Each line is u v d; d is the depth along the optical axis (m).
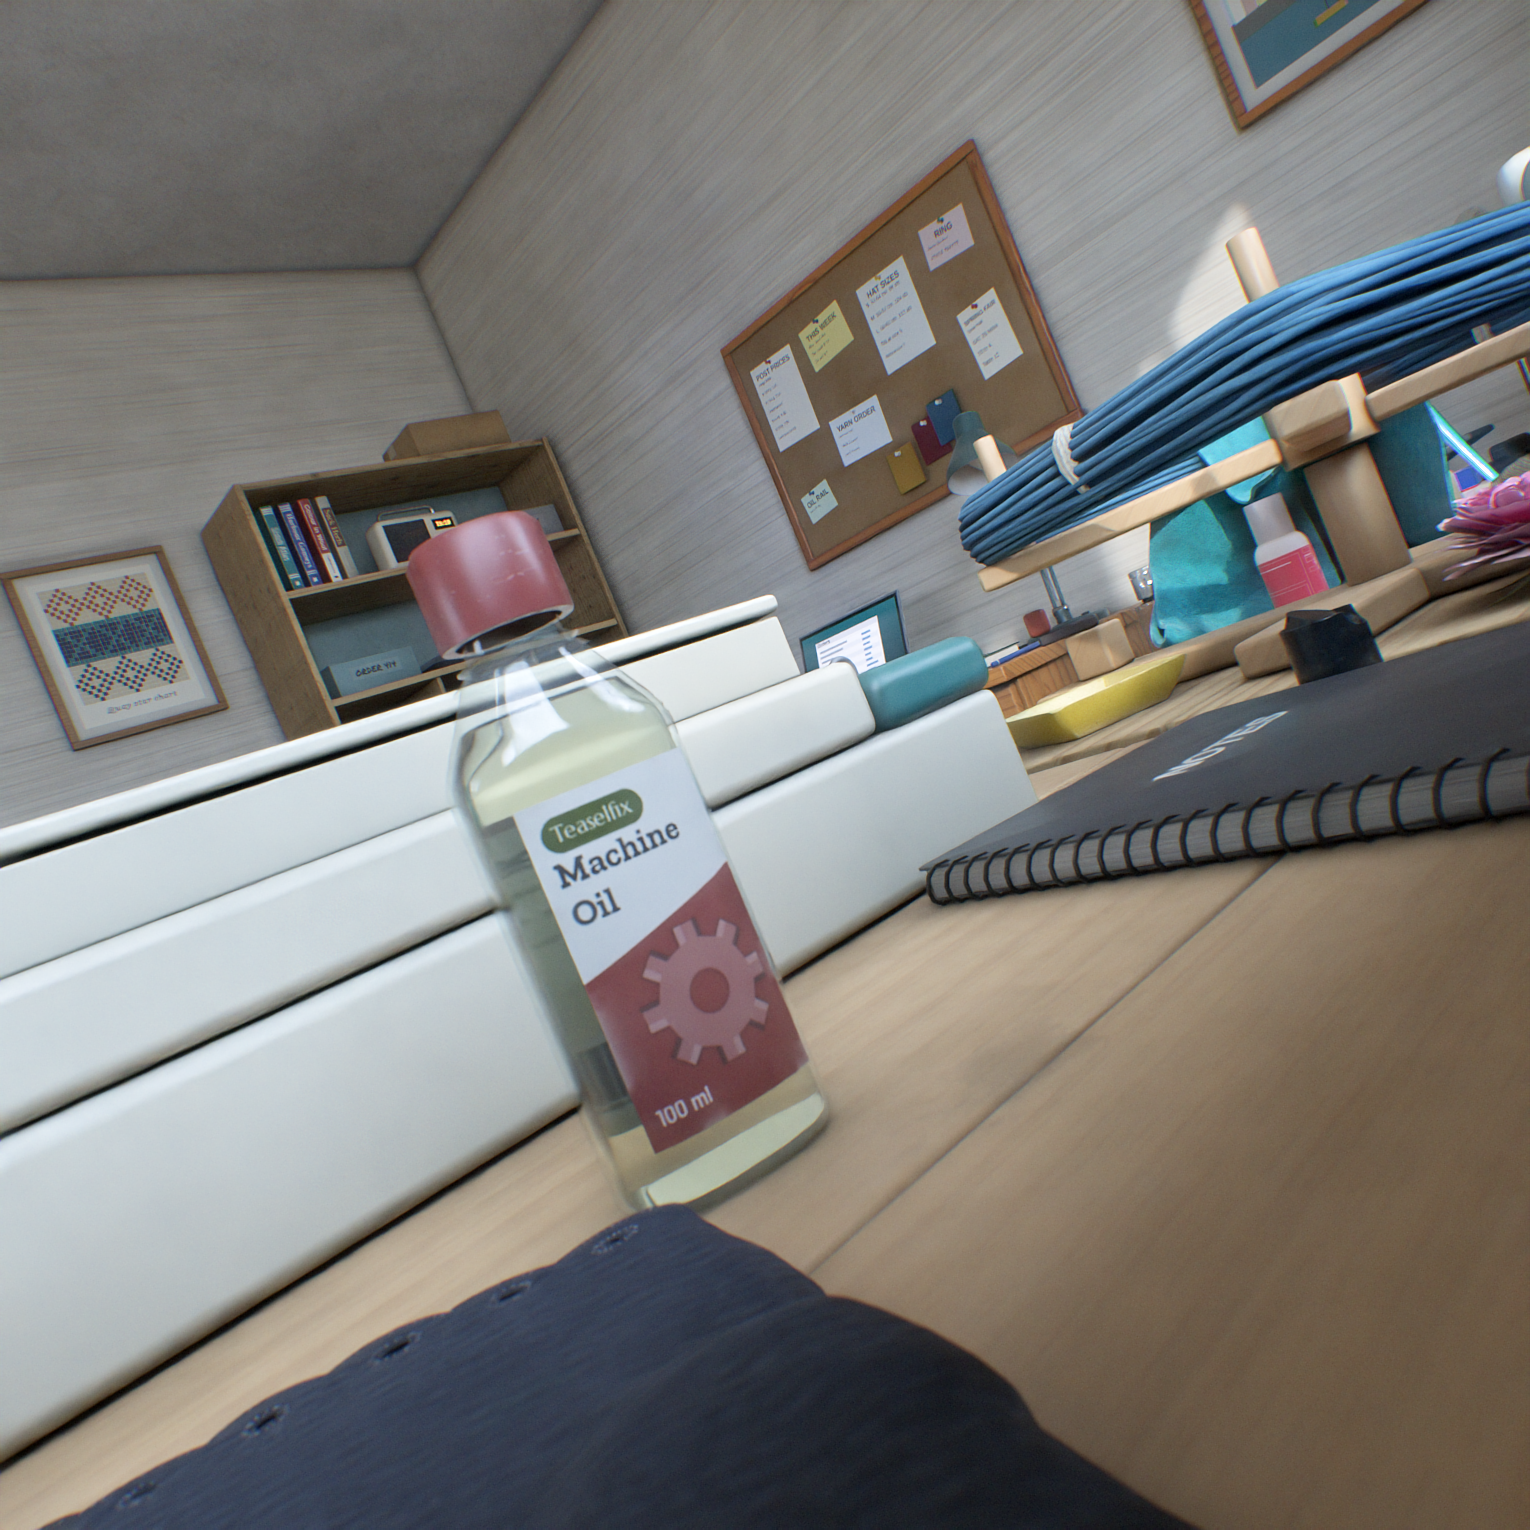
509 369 3.674
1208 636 0.694
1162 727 0.551
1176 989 0.201
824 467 2.910
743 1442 0.094
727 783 0.333
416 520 3.338
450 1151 0.260
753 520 3.148
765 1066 0.195
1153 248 2.224
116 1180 0.220
